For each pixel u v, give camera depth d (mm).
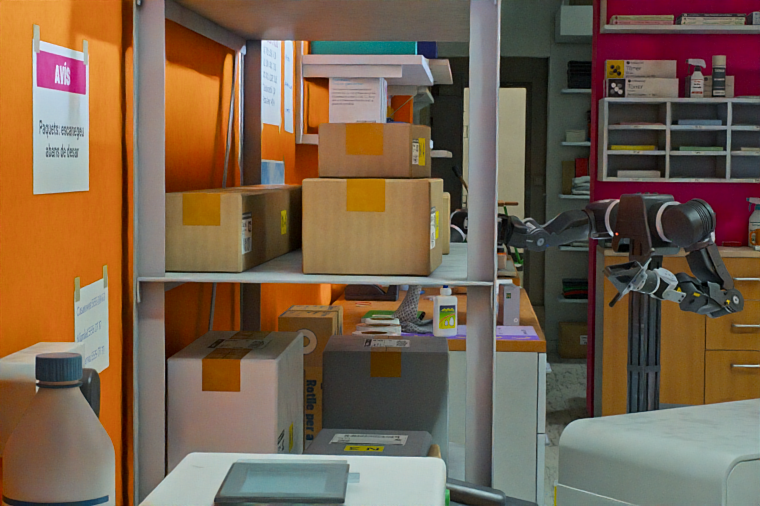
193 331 2310
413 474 1413
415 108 9956
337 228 1887
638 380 3946
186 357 1910
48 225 1510
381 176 1900
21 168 1417
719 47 7736
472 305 1815
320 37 2593
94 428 1146
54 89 1522
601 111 7617
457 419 3610
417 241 1876
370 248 1883
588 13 9790
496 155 1788
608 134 7788
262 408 1894
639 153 7463
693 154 7448
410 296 3771
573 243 10199
